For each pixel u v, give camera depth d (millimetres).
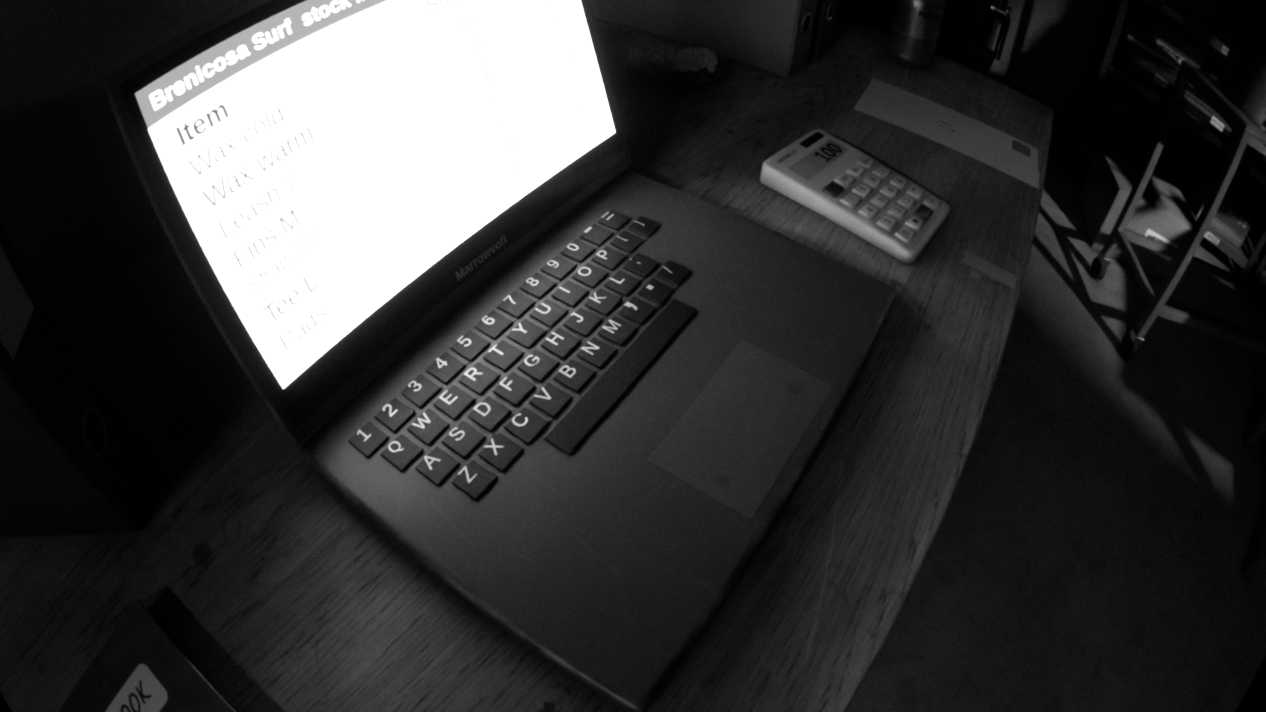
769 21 641
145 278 434
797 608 291
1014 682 884
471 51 351
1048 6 2125
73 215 377
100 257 419
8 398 191
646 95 624
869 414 370
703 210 467
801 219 494
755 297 409
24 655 210
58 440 221
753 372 367
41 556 260
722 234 450
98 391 272
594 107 446
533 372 361
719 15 674
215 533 297
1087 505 1127
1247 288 1426
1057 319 1518
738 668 270
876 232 468
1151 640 882
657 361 371
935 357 402
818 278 423
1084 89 2234
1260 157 1420
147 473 314
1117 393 1343
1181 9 1537
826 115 618
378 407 342
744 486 318
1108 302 1584
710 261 430
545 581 282
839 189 493
